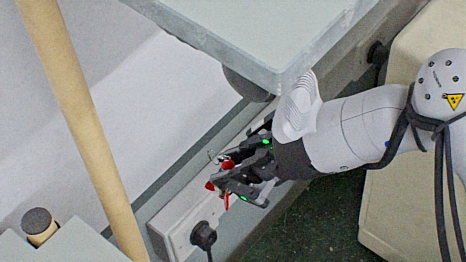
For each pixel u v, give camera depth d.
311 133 0.705
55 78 0.550
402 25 1.240
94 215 0.828
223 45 0.303
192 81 0.846
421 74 0.607
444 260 0.585
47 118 0.672
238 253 1.284
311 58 0.305
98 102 0.722
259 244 1.199
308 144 0.711
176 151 0.904
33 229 0.631
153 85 0.785
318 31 0.301
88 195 0.796
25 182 0.696
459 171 0.582
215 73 0.880
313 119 0.705
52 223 0.642
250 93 0.333
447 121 0.573
